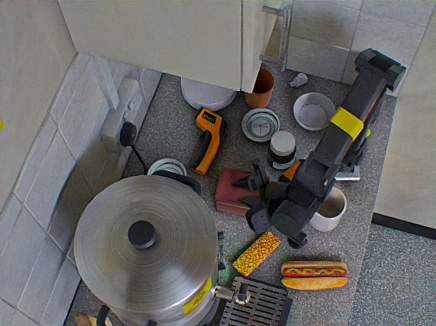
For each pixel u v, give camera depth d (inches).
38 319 49.35
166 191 44.24
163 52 40.61
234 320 55.79
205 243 42.71
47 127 42.04
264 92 65.42
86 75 46.40
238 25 35.67
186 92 64.03
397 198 87.07
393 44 57.62
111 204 43.83
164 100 65.43
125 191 44.31
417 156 75.11
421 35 55.22
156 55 41.19
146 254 42.01
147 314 42.55
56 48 40.70
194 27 37.12
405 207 88.88
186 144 63.27
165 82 66.34
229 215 60.07
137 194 44.06
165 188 44.40
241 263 57.51
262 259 57.69
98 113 51.19
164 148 63.13
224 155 62.69
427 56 57.97
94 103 49.56
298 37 61.24
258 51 39.95
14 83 36.40
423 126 68.86
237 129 63.86
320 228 58.44
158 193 44.10
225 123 63.18
